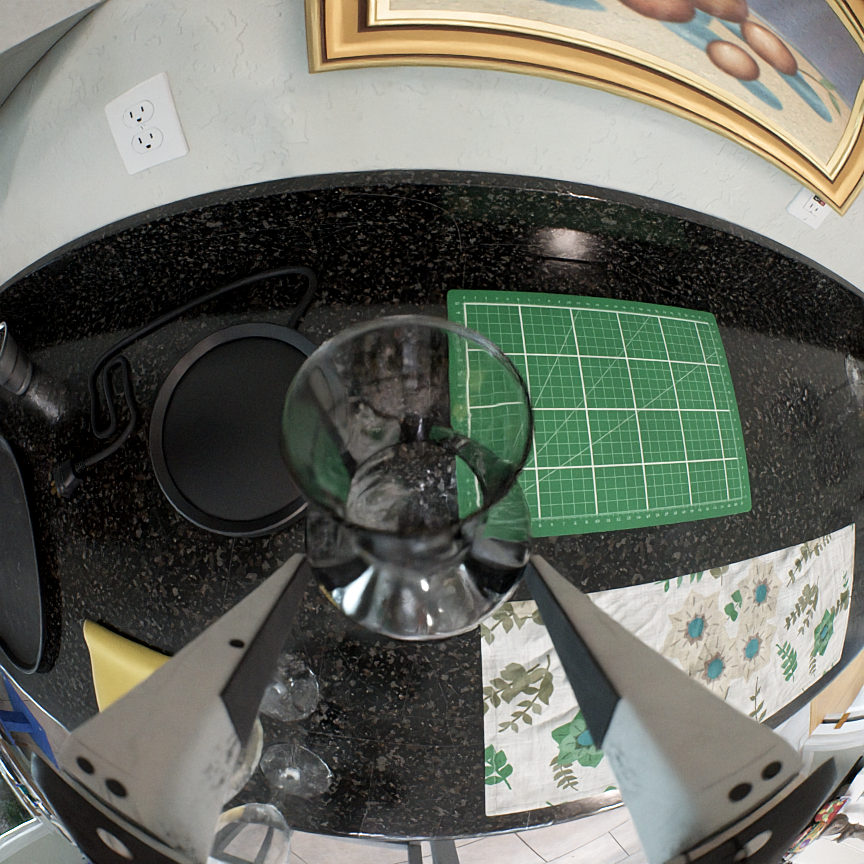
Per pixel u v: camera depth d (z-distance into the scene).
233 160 0.305
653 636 0.352
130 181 0.283
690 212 0.366
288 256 0.424
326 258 0.431
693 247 0.404
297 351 0.387
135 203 0.315
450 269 0.436
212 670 0.073
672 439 0.402
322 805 0.288
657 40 0.160
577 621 0.103
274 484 0.353
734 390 0.427
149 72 0.160
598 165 0.336
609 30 0.166
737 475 0.397
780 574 0.372
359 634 0.342
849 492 0.408
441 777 0.308
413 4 0.161
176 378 0.369
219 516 0.344
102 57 0.084
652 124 0.273
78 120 0.156
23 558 0.309
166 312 0.406
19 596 0.291
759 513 0.391
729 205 0.350
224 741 0.062
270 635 0.100
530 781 0.308
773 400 0.429
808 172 0.216
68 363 0.383
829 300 0.437
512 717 0.328
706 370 0.426
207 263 0.411
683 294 0.454
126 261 0.370
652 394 0.412
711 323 0.444
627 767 0.058
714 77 0.174
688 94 0.201
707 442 0.404
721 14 0.078
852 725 0.600
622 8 0.136
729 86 0.176
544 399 0.402
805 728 1.053
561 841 0.971
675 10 0.112
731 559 0.376
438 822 0.290
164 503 0.356
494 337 0.415
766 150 0.215
